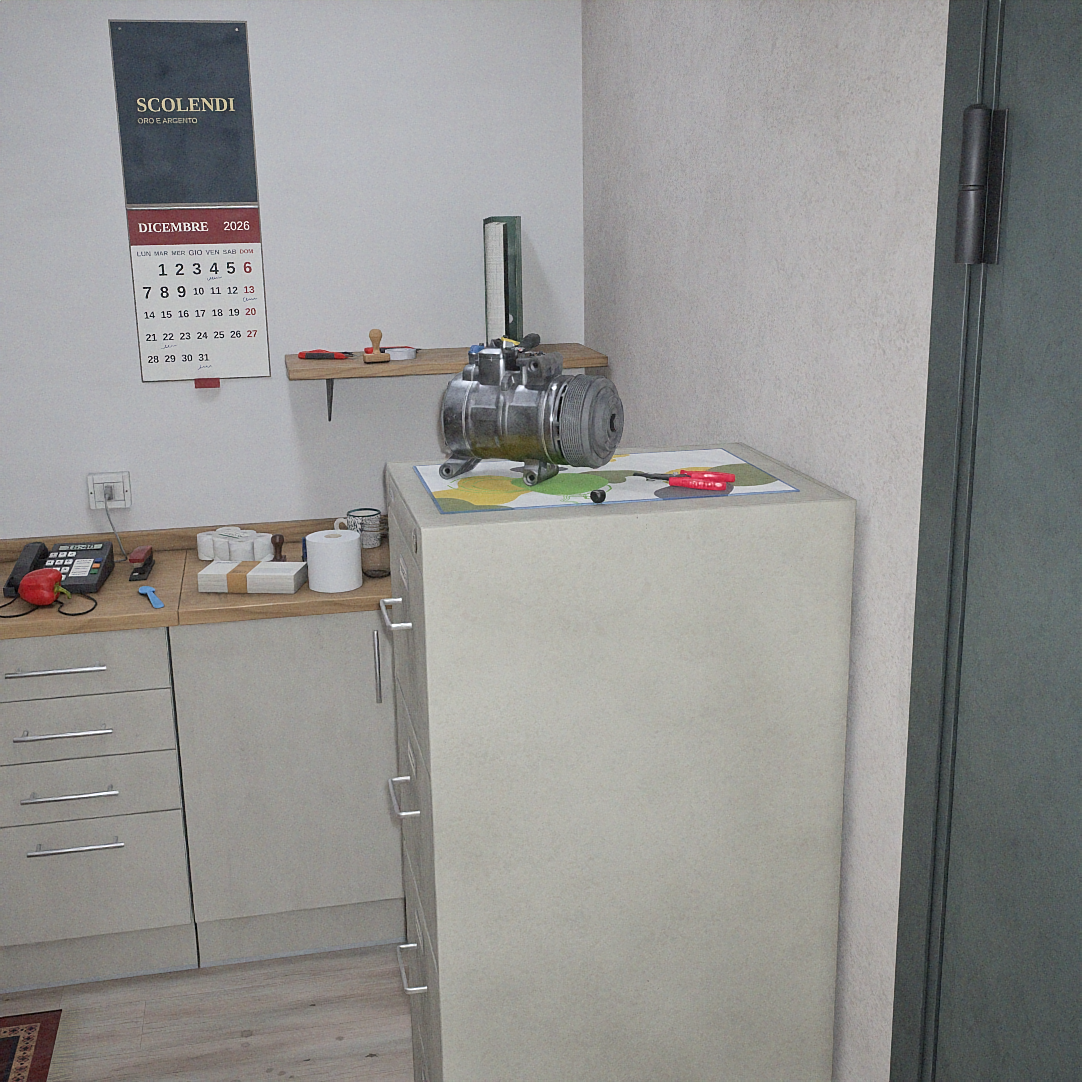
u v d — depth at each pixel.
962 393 1.651
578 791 1.948
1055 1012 1.542
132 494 3.365
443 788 1.903
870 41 1.828
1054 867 1.522
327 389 3.354
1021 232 1.499
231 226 3.254
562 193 3.405
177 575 3.166
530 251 3.423
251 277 3.292
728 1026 2.100
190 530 3.387
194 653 2.949
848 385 1.968
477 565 1.833
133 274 3.234
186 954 3.187
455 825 1.921
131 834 3.019
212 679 2.971
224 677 2.976
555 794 1.942
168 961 3.182
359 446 3.454
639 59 2.865
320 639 3.000
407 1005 3.039
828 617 1.964
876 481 1.900
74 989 3.124
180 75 3.152
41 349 3.238
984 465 1.620
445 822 1.916
